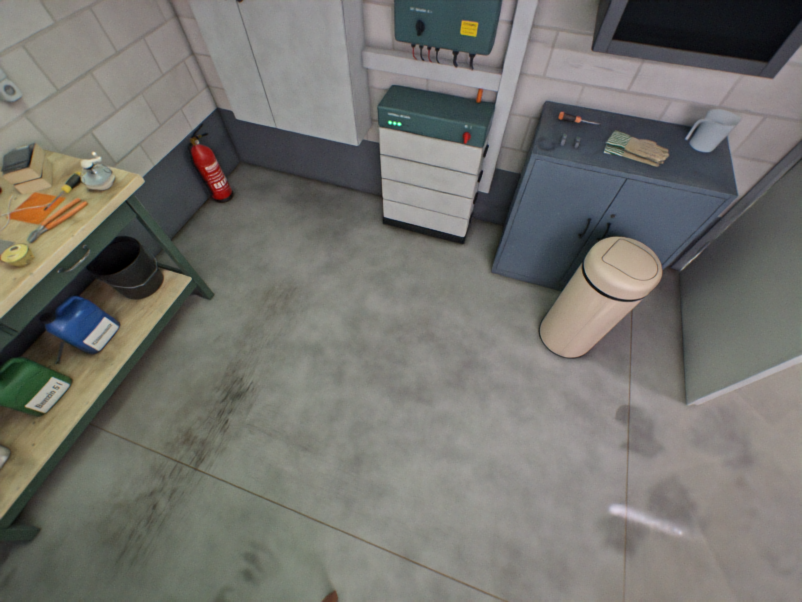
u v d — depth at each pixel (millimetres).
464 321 2212
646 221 1713
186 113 2393
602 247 1585
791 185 1672
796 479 1756
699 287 2128
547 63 1717
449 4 1517
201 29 1920
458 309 2257
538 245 2060
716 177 1541
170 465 1797
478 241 2543
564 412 1926
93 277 2120
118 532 1651
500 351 2109
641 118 1763
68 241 1370
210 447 1840
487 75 1791
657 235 1754
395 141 2036
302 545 1623
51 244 1359
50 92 1687
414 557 1599
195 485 1750
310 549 1616
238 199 2768
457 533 1645
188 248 2518
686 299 2221
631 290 1498
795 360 1434
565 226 1891
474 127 1815
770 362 1503
